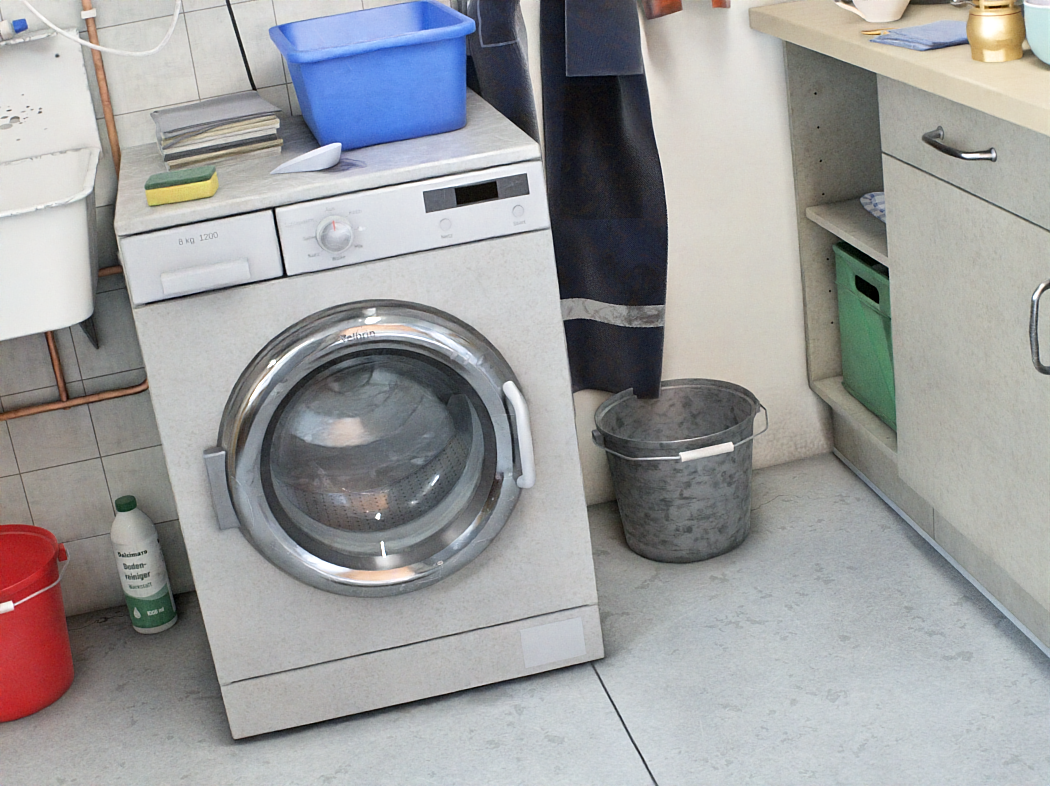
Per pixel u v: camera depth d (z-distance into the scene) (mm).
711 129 2921
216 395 2272
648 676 2523
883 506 2957
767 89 2918
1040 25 2054
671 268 2998
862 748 2262
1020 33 2149
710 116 2912
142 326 2214
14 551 2773
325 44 2631
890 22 2548
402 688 2501
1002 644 2461
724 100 2908
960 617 2555
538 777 2306
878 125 2967
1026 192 2066
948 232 2328
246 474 2272
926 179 2365
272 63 2702
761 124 2939
